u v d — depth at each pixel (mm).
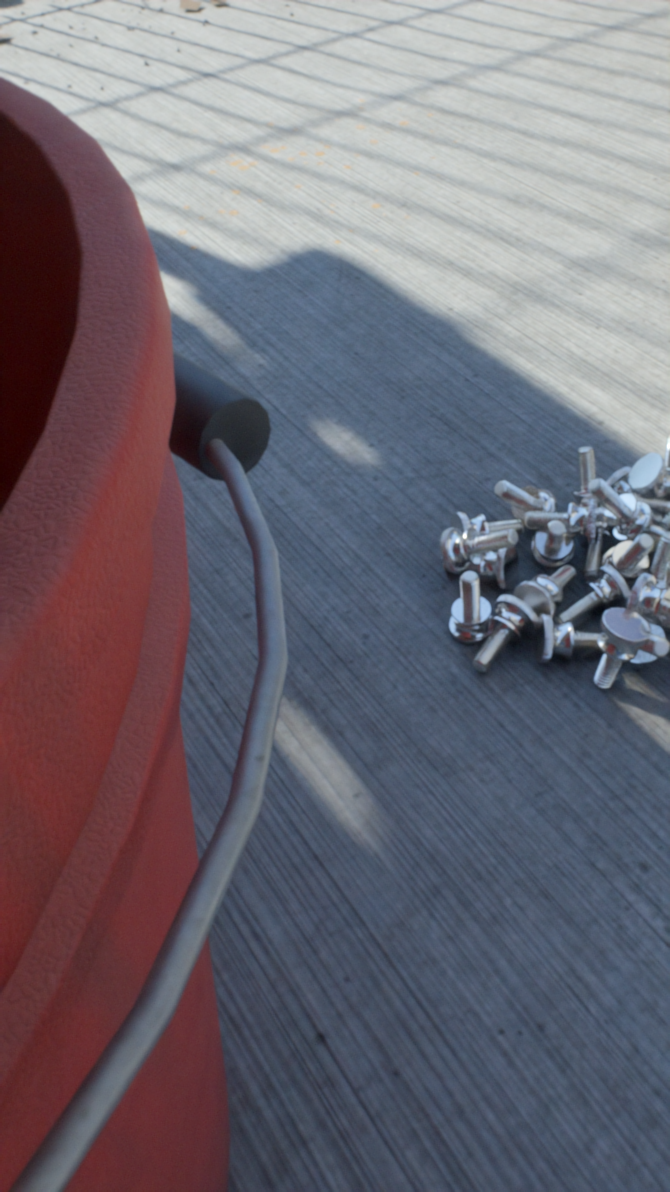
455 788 372
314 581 451
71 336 177
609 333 584
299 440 525
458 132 799
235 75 913
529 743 384
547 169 744
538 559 448
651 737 384
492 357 572
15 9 1087
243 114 846
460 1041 308
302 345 589
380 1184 282
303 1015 316
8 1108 99
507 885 344
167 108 863
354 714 398
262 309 620
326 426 532
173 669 132
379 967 325
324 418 538
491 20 990
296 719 397
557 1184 280
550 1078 299
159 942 158
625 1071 300
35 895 104
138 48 978
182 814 176
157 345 117
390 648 421
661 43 923
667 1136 287
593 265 640
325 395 553
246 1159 288
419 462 508
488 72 890
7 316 203
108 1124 145
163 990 103
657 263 639
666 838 353
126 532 101
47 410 207
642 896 339
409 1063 304
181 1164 200
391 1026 312
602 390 544
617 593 421
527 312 604
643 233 667
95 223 135
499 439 518
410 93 863
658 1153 284
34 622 84
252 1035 312
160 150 800
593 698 398
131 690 127
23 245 182
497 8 1016
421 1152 287
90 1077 95
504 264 646
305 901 343
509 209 701
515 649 418
